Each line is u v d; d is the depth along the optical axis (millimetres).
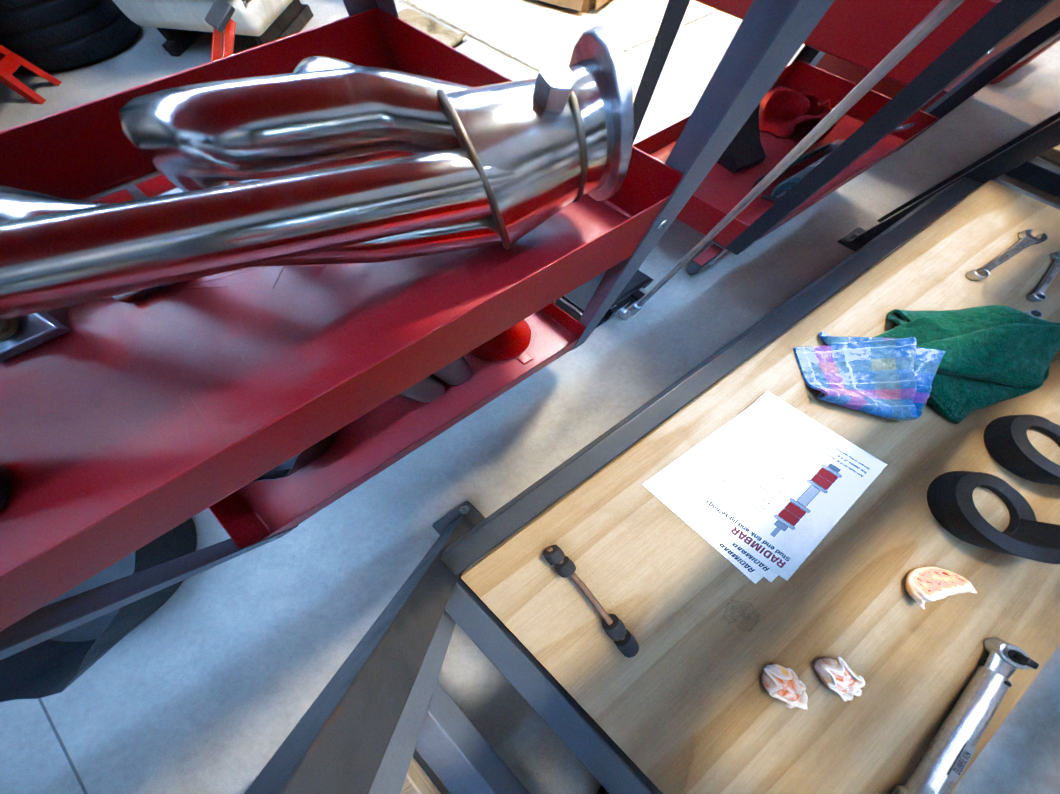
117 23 971
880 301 454
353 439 455
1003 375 367
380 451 450
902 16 286
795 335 436
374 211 141
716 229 352
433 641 407
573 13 1077
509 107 137
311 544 534
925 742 293
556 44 1016
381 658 200
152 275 130
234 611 502
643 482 371
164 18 897
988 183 533
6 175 217
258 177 151
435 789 302
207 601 506
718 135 147
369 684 181
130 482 176
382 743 160
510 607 329
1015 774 437
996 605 329
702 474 370
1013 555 345
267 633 492
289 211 128
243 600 507
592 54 136
